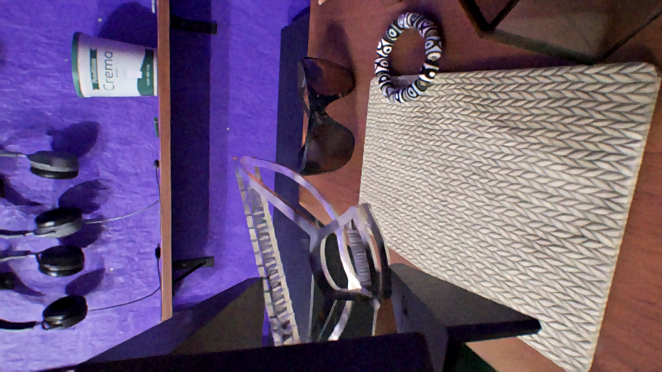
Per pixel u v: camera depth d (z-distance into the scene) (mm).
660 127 162
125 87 705
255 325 150
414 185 313
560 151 198
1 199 760
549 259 204
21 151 757
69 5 737
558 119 199
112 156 823
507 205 229
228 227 962
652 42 164
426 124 298
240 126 920
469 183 257
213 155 909
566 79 194
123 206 853
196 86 861
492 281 240
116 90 704
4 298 799
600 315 182
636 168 167
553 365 208
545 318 207
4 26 705
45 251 755
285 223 853
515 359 230
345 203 444
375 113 369
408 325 126
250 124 929
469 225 258
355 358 69
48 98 756
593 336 184
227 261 981
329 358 69
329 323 738
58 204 802
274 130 956
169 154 721
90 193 822
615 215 174
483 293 247
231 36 868
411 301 115
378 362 68
